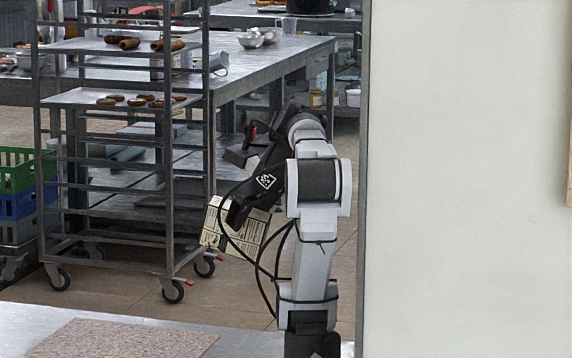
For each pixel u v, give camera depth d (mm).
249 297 5340
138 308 5187
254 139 7640
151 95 5366
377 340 1795
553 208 1678
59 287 5393
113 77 5858
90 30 7145
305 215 1747
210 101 5566
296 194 1730
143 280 5558
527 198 1685
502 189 1692
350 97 8781
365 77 1709
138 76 5896
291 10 8723
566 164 1659
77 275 5621
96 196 6246
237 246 2106
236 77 5894
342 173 1729
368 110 1725
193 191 6352
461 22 1659
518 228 1698
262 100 9130
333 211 1749
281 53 6771
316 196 1739
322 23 8613
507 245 1708
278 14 8879
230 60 6475
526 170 1677
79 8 5526
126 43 5210
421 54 1685
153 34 7268
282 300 1897
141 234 5689
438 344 1769
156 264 5796
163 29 4958
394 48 1694
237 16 8784
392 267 1764
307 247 1770
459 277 1738
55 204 5735
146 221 5796
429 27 1673
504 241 1708
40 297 5314
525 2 1629
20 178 5397
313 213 1747
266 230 2085
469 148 1693
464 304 1744
